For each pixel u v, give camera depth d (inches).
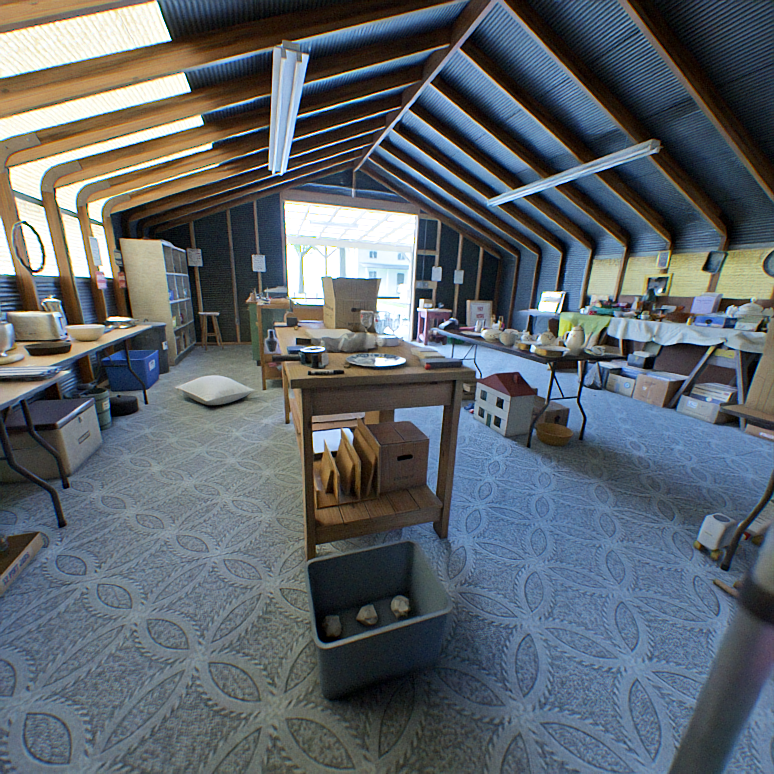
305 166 221.39
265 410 130.27
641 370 167.32
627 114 124.94
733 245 159.05
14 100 75.96
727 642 12.17
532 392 113.95
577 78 115.26
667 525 73.29
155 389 149.96
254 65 102.24
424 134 189.22
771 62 93.72
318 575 48.58
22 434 77.13
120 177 139.64
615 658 46.07
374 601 52.78
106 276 161.54
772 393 54.64
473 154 182.35
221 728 37.36
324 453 70.90
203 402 129.89
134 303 177.84
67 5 58.68
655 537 69.50
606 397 162.98
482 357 248.47
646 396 156.62
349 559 49.63
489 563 61.30
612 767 35.44
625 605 54.01
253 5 80.51
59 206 118.98
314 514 56.08
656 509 78.66
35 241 112.20
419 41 118.36
